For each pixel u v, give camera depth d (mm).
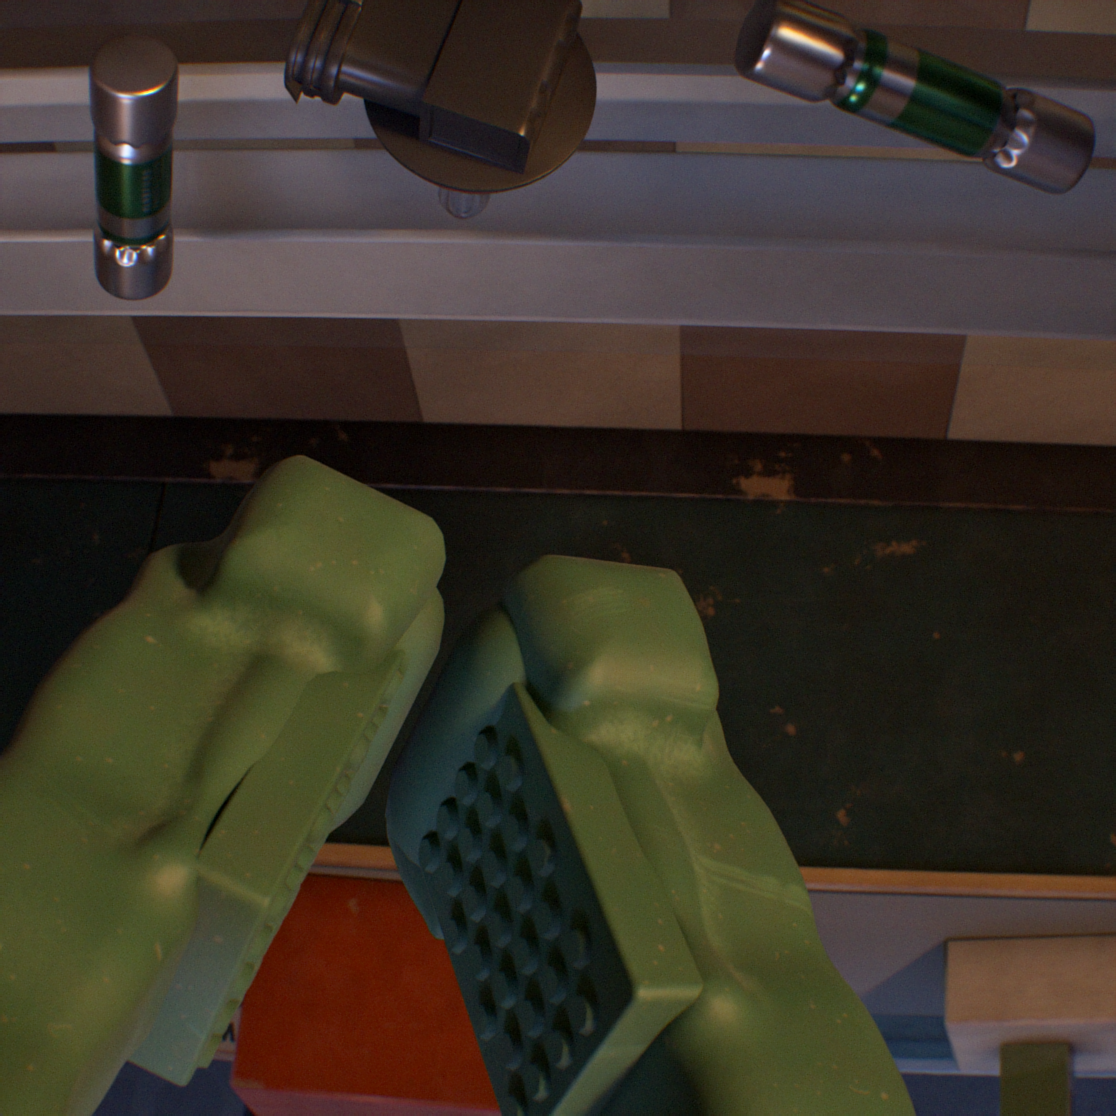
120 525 2086
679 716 138
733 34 305
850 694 1925
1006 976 1898
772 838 138
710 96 307
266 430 2127
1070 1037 1914
